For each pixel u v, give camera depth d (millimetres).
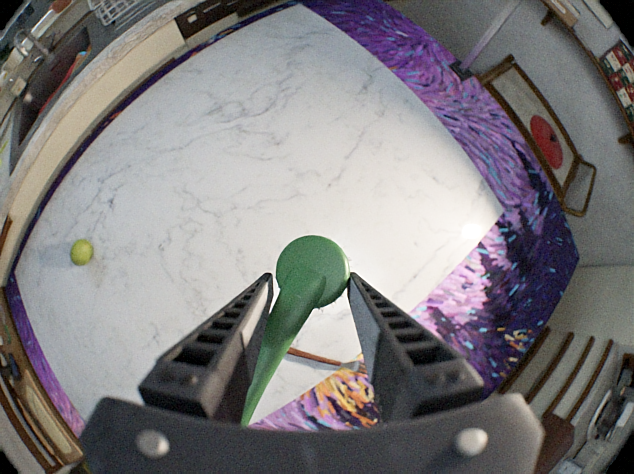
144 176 491
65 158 527
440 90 534
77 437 409
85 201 481
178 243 482
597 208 693
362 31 542
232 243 486
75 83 368
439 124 523
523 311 496
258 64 521
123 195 486
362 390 472
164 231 483
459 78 542
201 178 494
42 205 474
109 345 456
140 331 464
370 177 505
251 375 90
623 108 219
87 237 474
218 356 65
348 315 483
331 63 527
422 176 510
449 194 509
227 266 483
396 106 522
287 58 524
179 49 566
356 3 555
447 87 536
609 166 503
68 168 486
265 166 500
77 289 462
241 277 482
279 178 499
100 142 494
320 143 508
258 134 505
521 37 560
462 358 59
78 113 455
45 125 357
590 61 288
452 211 506
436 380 51
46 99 498
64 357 441
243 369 83
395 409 60
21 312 438
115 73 462
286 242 490
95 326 458
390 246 496
